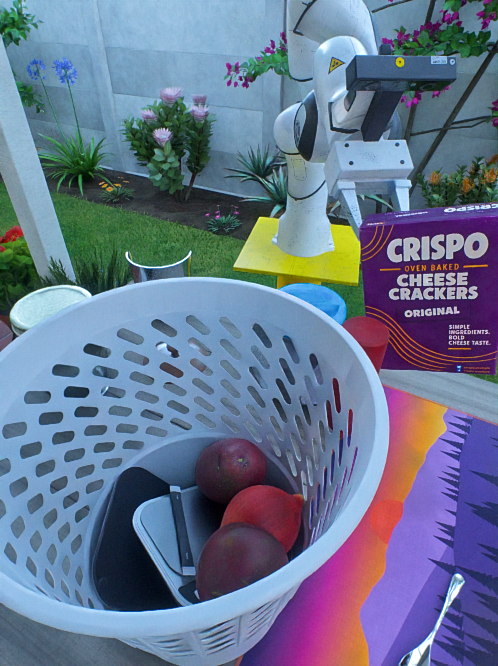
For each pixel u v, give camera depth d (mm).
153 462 488
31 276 1729
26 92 3425
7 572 209
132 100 3316
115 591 369
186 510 441
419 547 493
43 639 424
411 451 596
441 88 498
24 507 308
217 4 2624
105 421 422
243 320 406
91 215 3015
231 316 408
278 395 425
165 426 477
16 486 554
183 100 3104
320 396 370
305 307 359
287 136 947
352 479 275
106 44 3148
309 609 443
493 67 2165
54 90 3634
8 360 317
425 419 641
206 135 2801
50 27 3298
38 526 319
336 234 1297
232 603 184
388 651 415
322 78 613
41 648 418
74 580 339
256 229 1322
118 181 3555
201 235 2763
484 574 470
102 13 3023
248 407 661
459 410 655
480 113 2298
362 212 2933
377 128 548
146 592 393
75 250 2608
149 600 391
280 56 2268
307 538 397
